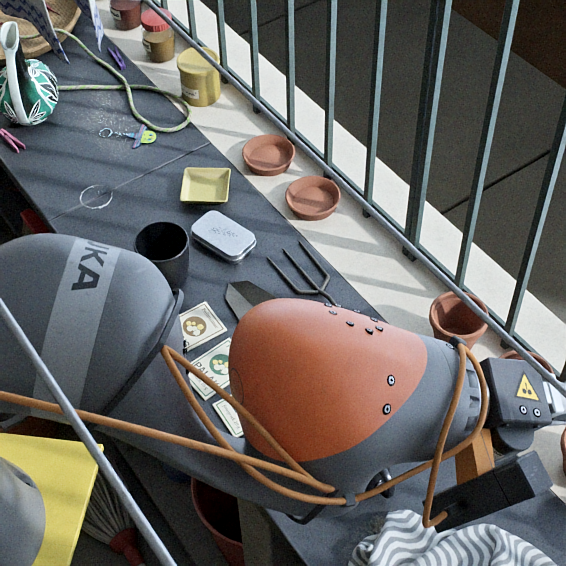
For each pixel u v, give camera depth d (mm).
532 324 1546
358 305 1578
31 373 654
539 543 1307
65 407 337
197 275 1625
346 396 676
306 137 1843
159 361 676
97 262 679
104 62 1989
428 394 724
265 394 675
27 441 1441
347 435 683
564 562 1290
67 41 2052
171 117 1888
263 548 1602
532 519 1330
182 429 712
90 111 1903
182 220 1708
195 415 731
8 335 645
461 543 1285
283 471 658
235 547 1979
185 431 715
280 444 689
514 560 1264
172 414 700
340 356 676
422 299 1583
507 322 1469
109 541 2220
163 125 1873
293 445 685
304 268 1631
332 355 674
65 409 337
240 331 708
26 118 1834
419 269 1625
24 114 1823
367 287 1602
